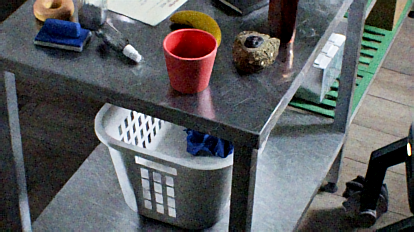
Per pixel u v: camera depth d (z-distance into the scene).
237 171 2.010
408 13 3.882
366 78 3.261
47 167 3.101
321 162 2.798
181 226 2.565
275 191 2.697
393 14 3.446
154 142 2.800
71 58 2.079
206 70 1.964
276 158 2.805
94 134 3.237
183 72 1.950
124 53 2.078
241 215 2.077
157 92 1.997
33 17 2.199
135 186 2.525
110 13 2.221
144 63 2.074
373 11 3.473
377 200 2.842
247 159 1.980
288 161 2.796
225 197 2.524
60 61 2.070
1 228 2.880
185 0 2.270
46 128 3.252
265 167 2.773
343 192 2.936
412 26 3.820
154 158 2.382
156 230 2.564
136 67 2.061
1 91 2.173
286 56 2.112
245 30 2.185
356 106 3.148
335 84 3.229
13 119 2.235
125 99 1.998
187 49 2.026
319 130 2.910
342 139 2.888
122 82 2.019
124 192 2.587
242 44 2.070
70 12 2.184
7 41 2.122
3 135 2.255
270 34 2.176
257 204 2.654
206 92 2.002
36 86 3.430
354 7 2.646
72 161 3.128
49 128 3.252
